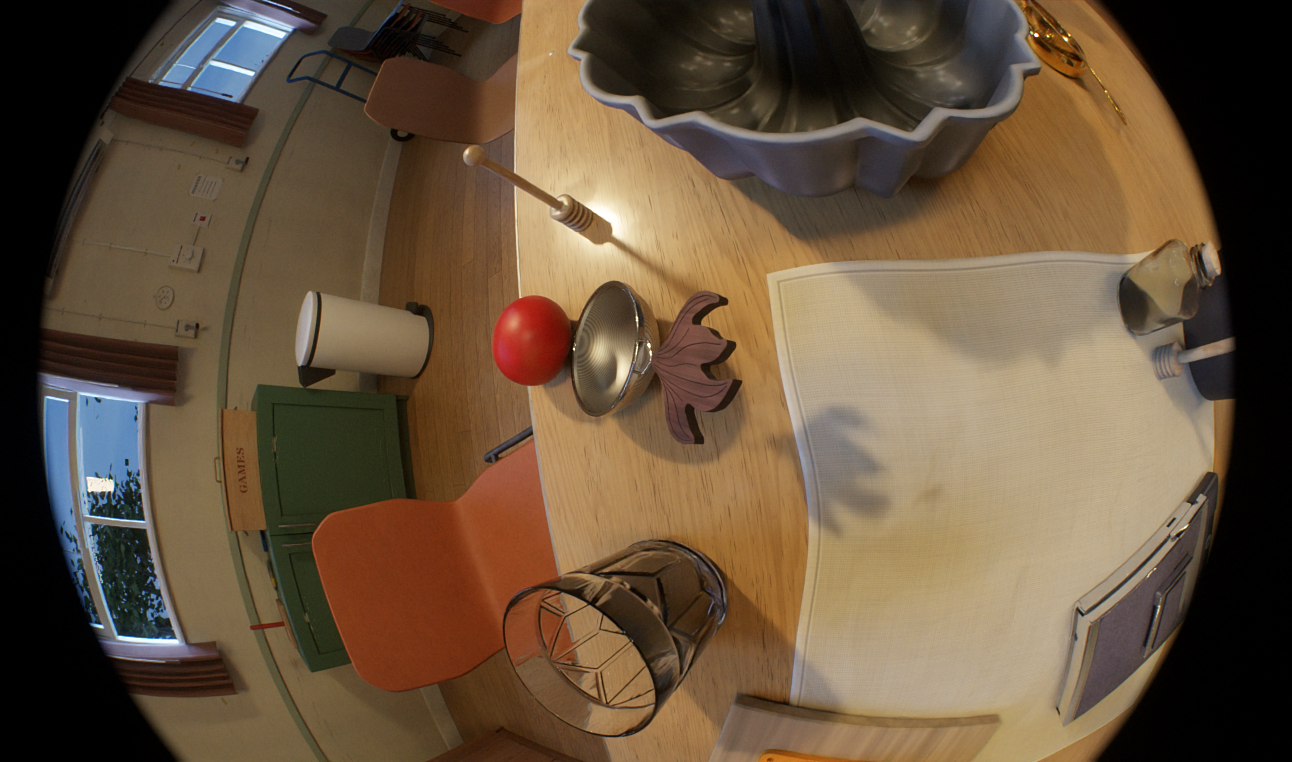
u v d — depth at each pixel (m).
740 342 0.214
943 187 0.155
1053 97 0.093
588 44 0.170
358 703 1.120
